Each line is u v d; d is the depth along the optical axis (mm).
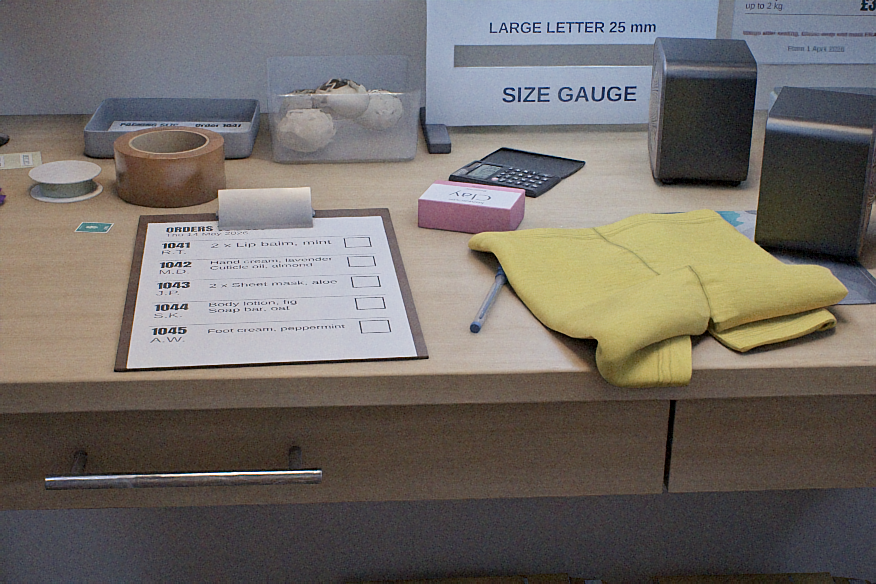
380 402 1085
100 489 1130
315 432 1125
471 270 1257
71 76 1648
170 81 1659
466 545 1930
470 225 1333
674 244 1278
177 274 1231
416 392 1084
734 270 1154
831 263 1281
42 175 1404
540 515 1920
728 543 1960
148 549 1896
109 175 1469
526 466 1151
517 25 1564
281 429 1122
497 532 1926
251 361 1082
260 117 1659
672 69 1412
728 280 1146
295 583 1933
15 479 1121
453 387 1085
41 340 1117
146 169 1372
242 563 1915
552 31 1570
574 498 1914
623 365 1080
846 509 1953
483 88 1588
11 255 1272
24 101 1655
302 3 1636
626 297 1124
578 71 1590
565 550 1945
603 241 1306
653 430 1147
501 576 1874
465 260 1278
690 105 1421
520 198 1349
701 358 1106
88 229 1331
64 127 1614
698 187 1464
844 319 1176
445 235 1332
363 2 1641
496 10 1556
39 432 1107
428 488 1152
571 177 1485
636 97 1608
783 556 1975
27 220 1351
